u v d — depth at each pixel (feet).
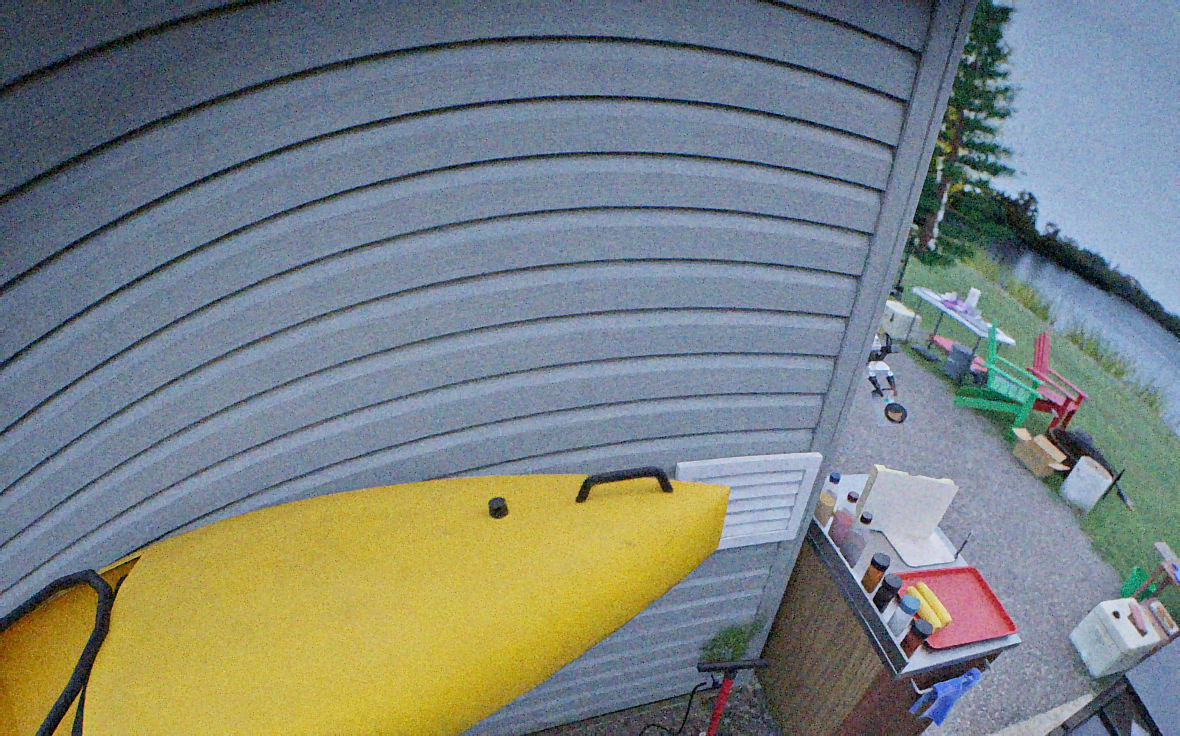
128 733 1.474
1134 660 8.300
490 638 2.020
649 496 2.297
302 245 1.454
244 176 0.988
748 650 6.578
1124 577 10.412
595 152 1.586
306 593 1.815
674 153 1.649
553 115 1.323
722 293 2.531
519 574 2.041
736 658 6.660
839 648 5.189
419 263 1.842
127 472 1.897
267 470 2.487
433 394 2.609
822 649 5.530
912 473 10.916
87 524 1.939
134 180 0.691
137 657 1.569
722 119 1.490
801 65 1.183
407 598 1.903
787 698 6.716
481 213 1.714
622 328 2.606
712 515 2.442
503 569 2.028
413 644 1.897
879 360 4.215
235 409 2.057
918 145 1.596
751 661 5.314
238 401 2.006
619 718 7.277
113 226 0.797
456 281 2.042
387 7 0.603
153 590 1.740
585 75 1.152
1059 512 11.269
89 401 1.380
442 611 1.928
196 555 1.865
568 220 1.909
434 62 0.899
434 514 2.092
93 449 1.611
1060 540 10.602
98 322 1.094
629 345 2.725
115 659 1.546
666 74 1.209
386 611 1.870
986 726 7.726
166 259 1.088
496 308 2.247
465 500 2.153
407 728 1.985
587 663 5.778
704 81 1.265
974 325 12.182
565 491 2.248
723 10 0.899
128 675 1.529
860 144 1.652
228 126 0.743
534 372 2.731
